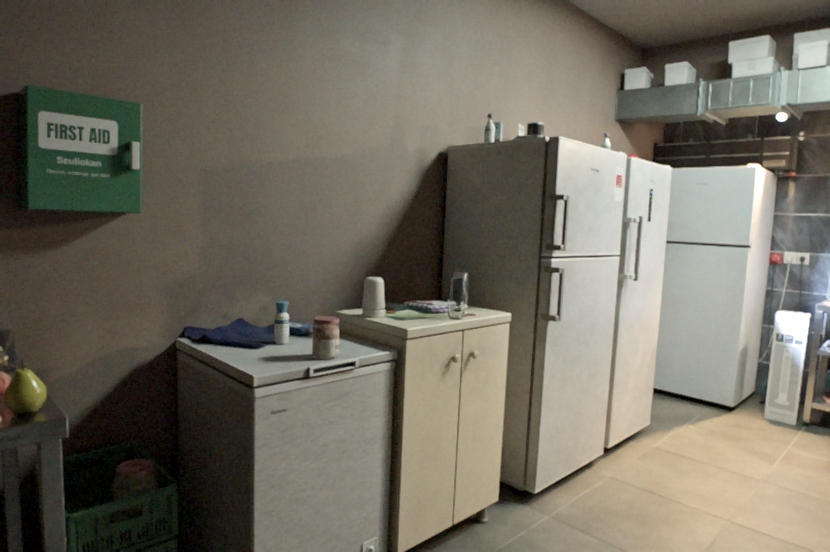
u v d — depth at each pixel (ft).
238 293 7.013
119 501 4.789
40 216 5.393
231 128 6.727
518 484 8.525
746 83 11.873
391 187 8.690
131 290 6.084
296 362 5.499
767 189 13.348
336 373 5.651
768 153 13.606
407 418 6.333
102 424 5.993
